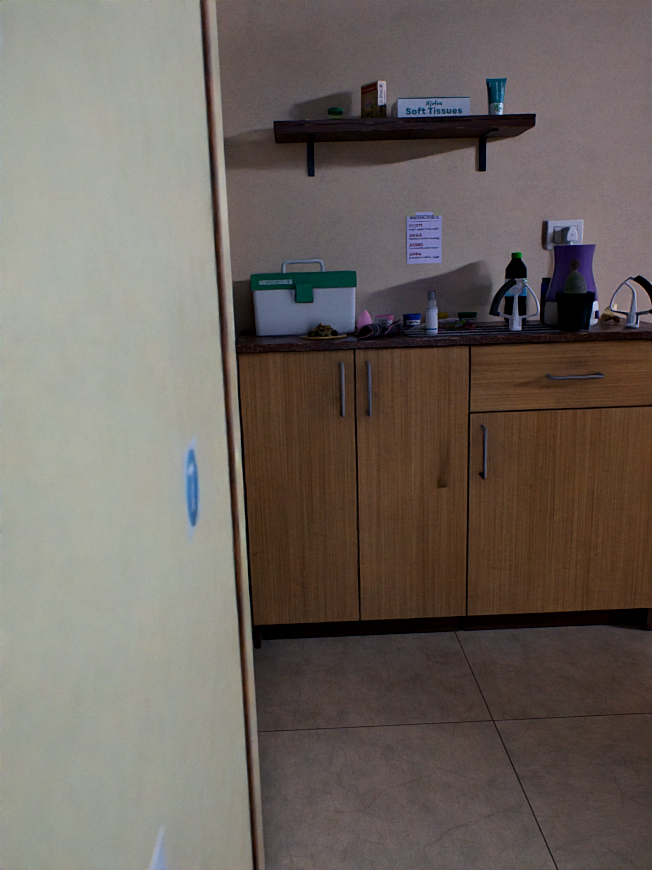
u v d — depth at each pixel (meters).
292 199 2.145
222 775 0.484
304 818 1.414
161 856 0.283
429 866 1.293
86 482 0.205
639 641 2.013
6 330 0.153
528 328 1.962
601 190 2.167
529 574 1.995
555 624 2.102
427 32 2.058
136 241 0.282
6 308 0.153
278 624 2.075
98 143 0.232
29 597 0.160
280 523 1.940
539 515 1.958
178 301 0.378
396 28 2.053
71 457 0.193
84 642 0.198
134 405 0.268
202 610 0.421
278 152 2.115
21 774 0.152
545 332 1.866
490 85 2.015
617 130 2.131
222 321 0.573
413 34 2.058
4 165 0.155
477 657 1.960
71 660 0.187
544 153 2.139
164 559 0.314
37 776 0.161
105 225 0.237
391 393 1.873
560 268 2.213
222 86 2.072
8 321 0.154
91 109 0.225
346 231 2.170
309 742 1.636
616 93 2.109
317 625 2.079
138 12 0.303
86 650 0.199
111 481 0.232
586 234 2.193
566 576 1.999
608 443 1.920
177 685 0.333
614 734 1.630
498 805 1.431
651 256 2.213
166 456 0.328
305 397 1.868
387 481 1.924
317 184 2.138
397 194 2.151
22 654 0.155
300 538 1.951
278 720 1.718
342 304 1.990
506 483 1.936
